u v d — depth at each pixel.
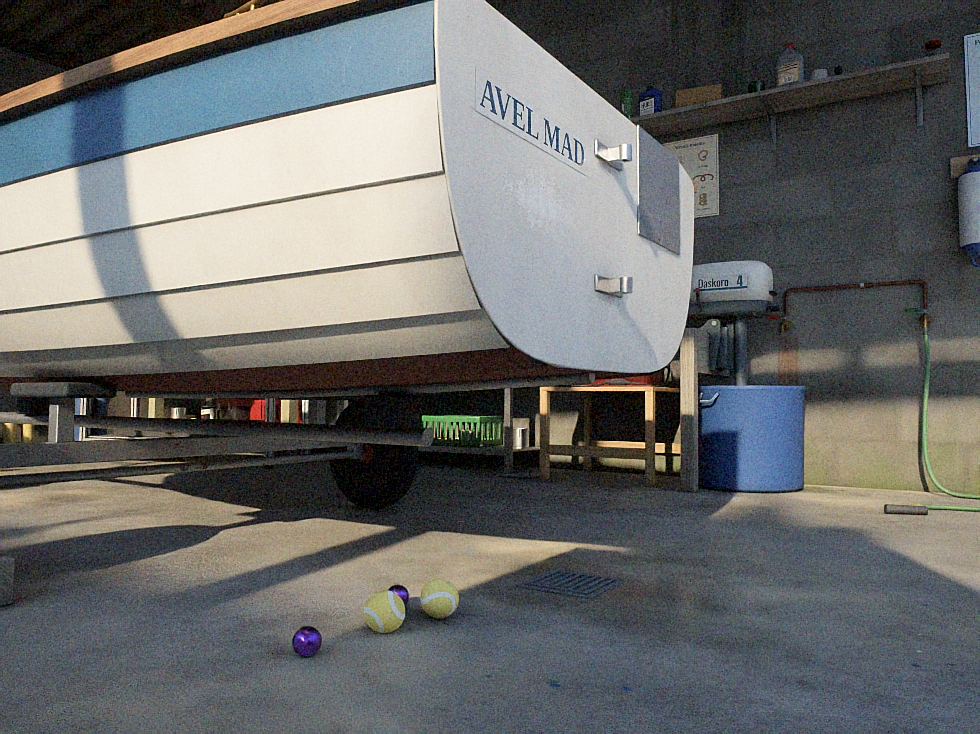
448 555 1.791
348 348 1.170
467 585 1.501
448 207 0.962
